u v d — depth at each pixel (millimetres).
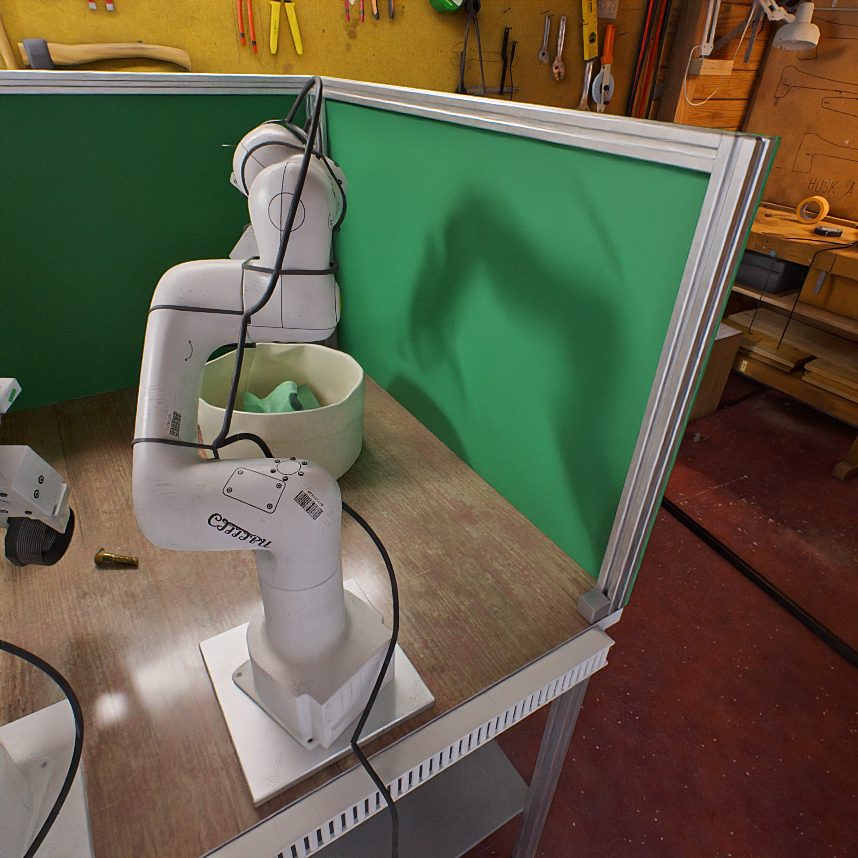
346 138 1068
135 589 754
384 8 1764
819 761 1400
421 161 885
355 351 1294
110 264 1064
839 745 1435
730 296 3325
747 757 1402
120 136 981
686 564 1932
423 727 620
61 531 644
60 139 941
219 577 776
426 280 963
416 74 1909
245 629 693
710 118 2876
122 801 545
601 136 573
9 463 532
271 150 603
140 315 1134
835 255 2210
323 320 554
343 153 1094
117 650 678
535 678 671
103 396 1155
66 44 1429
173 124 1013
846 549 2020
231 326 545
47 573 771
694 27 2440
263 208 513
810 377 2478
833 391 2411
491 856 1209
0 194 933
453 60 1951
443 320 951
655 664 1608
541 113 621
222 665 652
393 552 826
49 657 668
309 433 867
